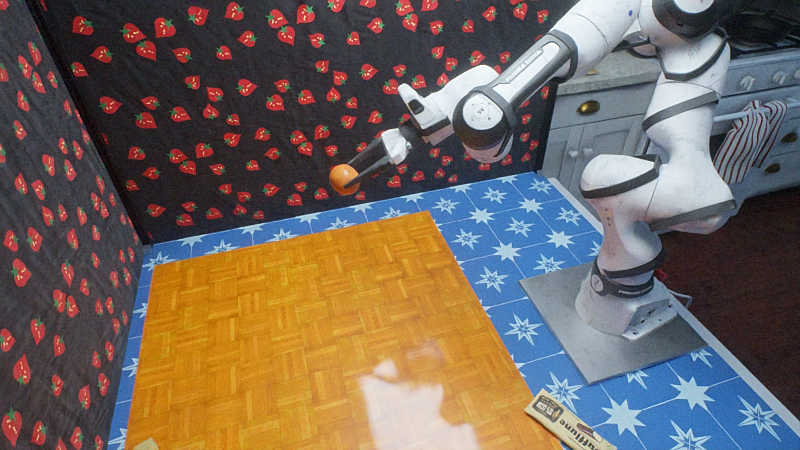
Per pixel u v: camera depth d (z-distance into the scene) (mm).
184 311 1102
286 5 1038
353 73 1177
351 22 1102
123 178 1160
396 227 1338
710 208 787
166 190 1213
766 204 2602
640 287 948
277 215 1363
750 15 2057
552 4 1228
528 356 998
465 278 1177
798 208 2570
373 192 1418
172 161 1172
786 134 2273
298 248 1272
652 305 1007
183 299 1132
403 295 1135
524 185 1501
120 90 1039
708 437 855
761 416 885
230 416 896
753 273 2184
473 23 1194
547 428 863
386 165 893
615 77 1714
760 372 1773
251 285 1166
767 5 2319
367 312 1094
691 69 817
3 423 600
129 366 988
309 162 1291
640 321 1002
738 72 1835
